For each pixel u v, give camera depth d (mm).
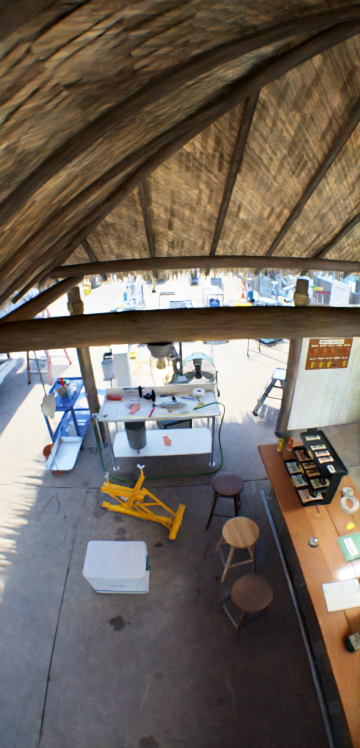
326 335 1266
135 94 757
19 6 182
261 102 1361
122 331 1202
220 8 477
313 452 2393
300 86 1210
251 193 2382
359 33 749
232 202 2513
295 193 2342
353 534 1928
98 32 409
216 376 5690
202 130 1543
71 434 4254
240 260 3210
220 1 438
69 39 386
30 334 1188
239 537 2334
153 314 1213
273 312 1222
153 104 1031
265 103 1376
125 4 350
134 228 2891
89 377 3819
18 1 175
